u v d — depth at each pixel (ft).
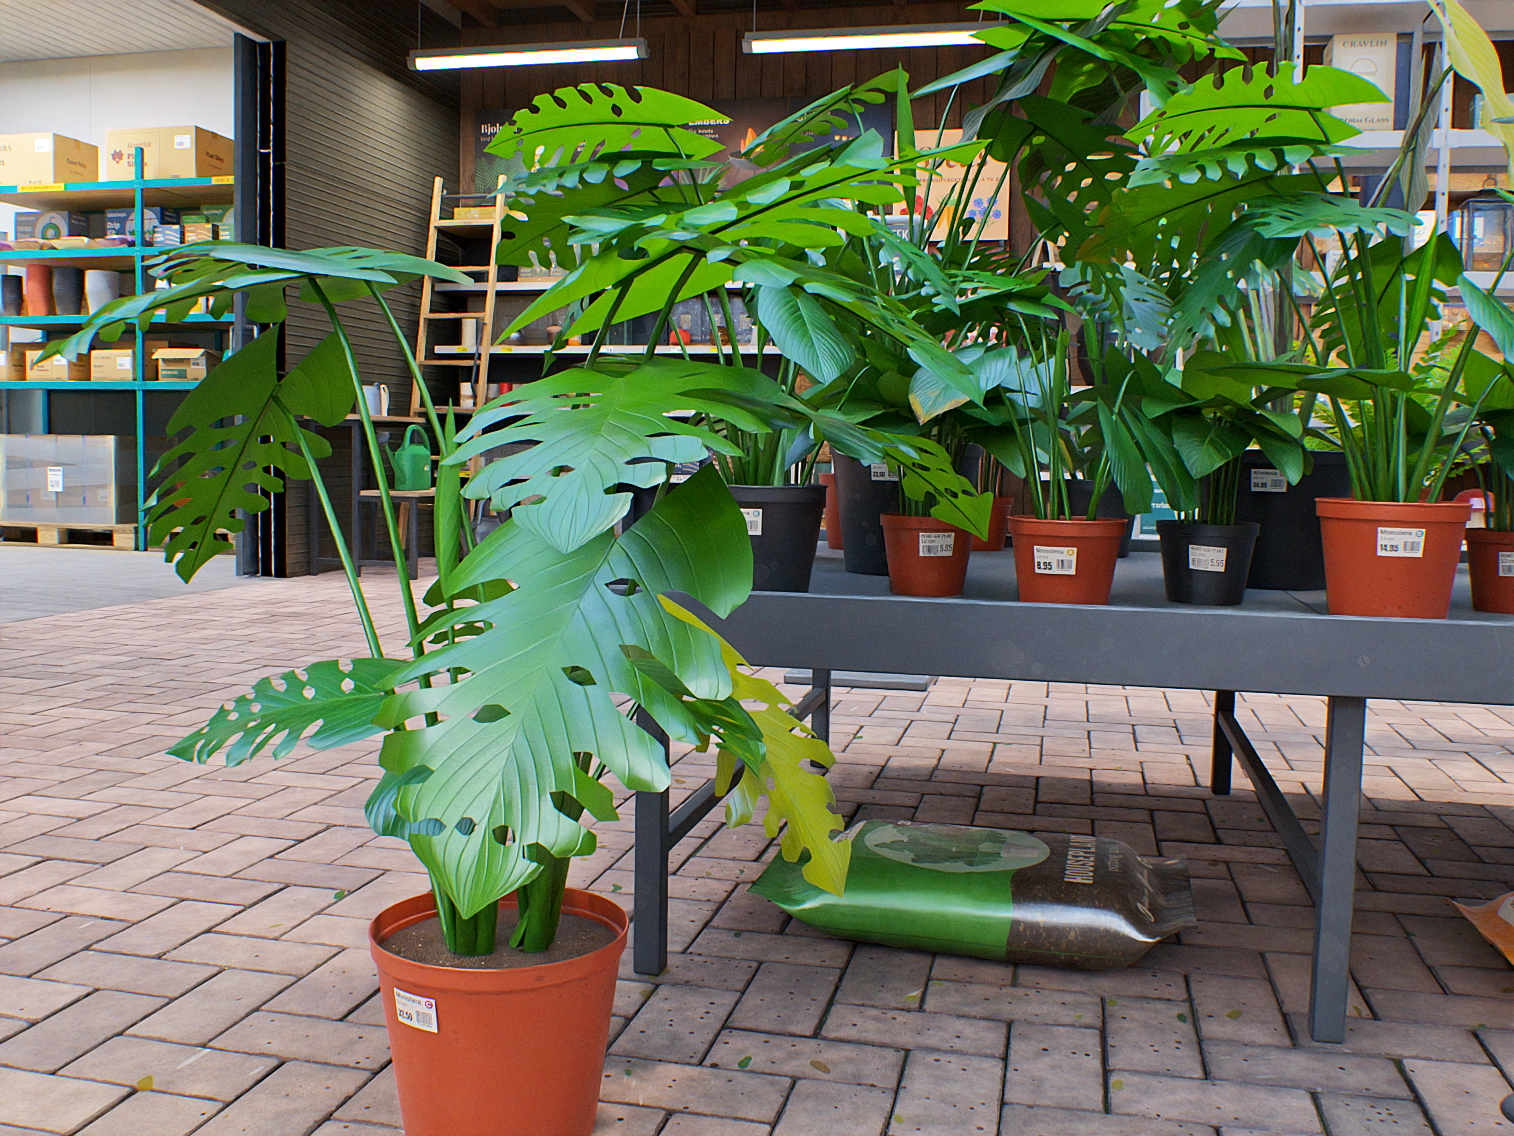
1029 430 5.548
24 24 26.510
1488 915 5.870
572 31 26.352
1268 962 5.874
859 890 5.856
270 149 21.152
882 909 5.808
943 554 5.938
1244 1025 5.205
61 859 6.985
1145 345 7.240
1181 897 5.958
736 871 7.041
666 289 4.356
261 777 8.781
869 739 10.351
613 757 3.128
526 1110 4.014
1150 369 5.646
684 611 4.586
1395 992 5.539
